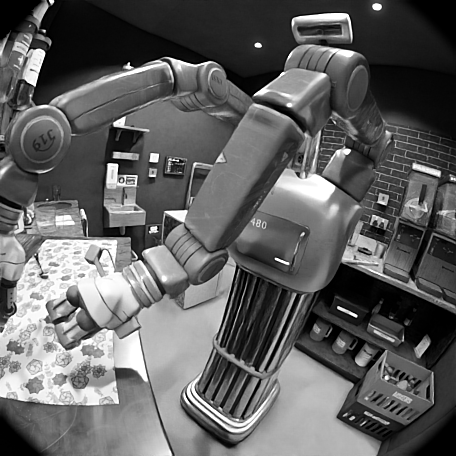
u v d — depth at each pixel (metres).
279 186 0.469
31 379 0.132
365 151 0.397
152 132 1.775
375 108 0.243
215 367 0.739
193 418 0.765
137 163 1.792
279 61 1.636
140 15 0.969
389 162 1.250
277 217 0.466
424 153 1.007
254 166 0.191
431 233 0.828
